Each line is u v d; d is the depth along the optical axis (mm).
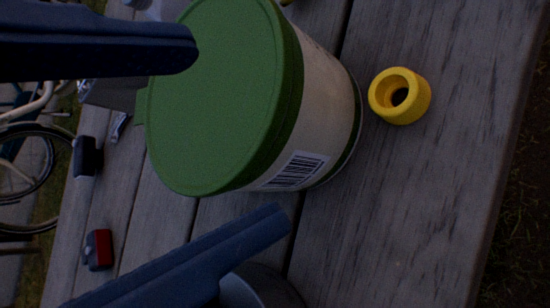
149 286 75
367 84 283
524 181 802
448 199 232
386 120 259
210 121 228
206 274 84
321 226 293
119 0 653
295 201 315
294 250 308
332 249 283
